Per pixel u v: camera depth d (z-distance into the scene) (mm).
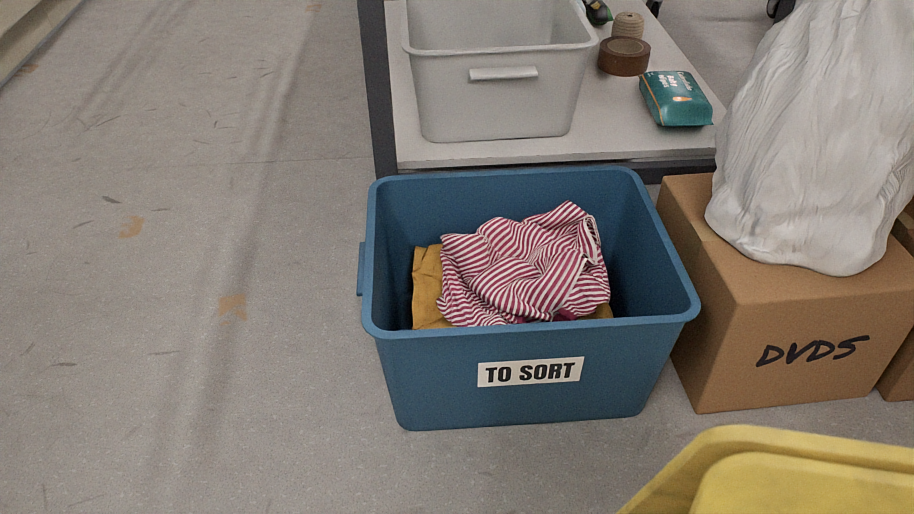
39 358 1166
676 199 1070
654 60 1549
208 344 1187
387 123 1133
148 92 1929
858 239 876
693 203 1057
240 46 2164
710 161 1255
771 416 1056
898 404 1068
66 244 1406
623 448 1016
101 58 2114
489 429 1046
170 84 1965
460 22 1430
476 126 1256
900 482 309
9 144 1721
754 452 326
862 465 329
